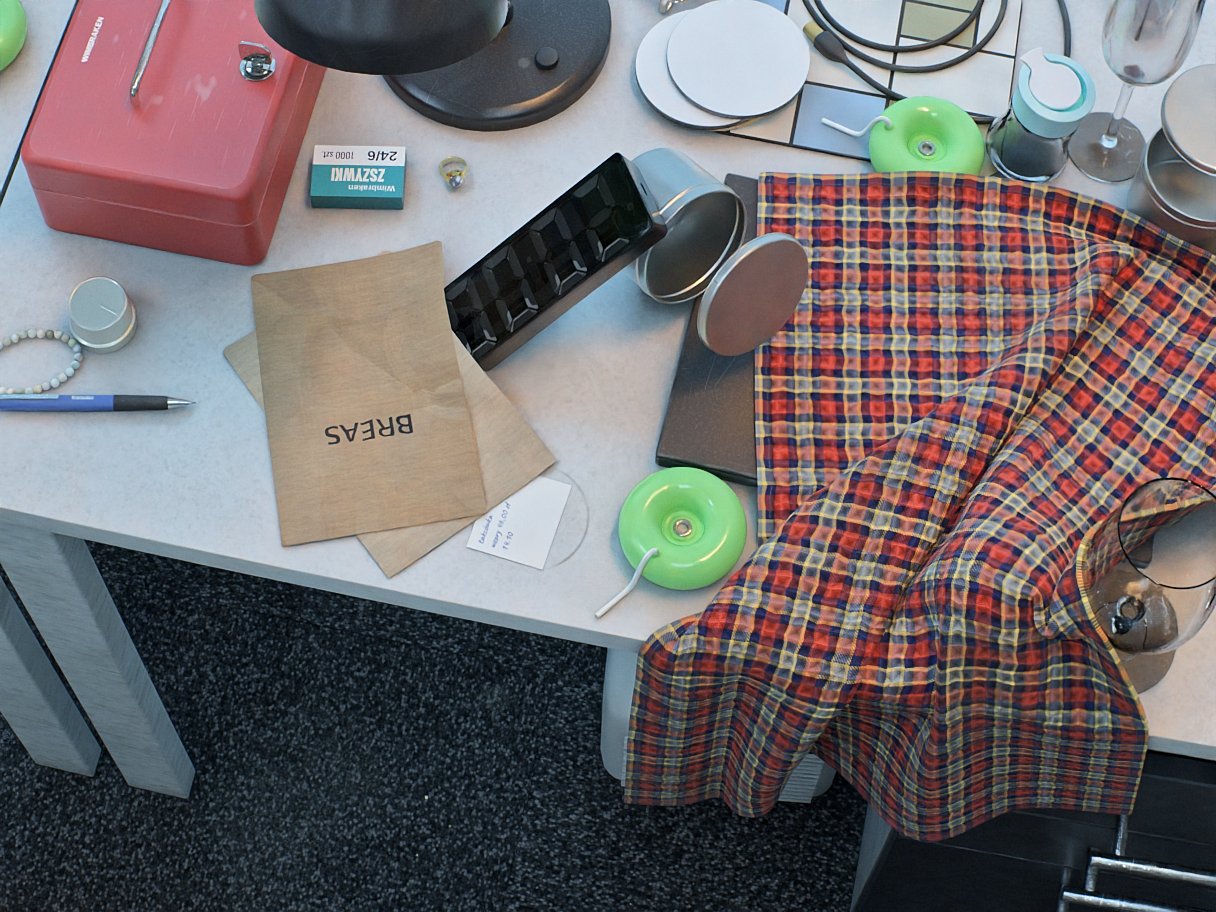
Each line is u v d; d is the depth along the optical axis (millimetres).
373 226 1513
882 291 1477
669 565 1376
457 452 1432
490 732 2119
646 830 2079
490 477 1428
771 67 1559
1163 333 1469
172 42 1470
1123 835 1557
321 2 1134
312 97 1539
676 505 1404
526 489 1426
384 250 1505
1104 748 1384
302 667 2143
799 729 1402
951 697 1357
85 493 1415
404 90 1548
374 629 2164
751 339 1426
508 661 2153
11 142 1537
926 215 1504
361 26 1132
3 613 1729
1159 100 1582
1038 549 1340
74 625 1682
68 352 1462
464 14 1150
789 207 1505
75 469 1423
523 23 1568
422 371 1453
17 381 1451
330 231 1510
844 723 1477
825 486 1402
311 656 2149
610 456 1439
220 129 1439
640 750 1492
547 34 1566
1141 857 1654
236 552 1400
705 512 1398
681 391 1442
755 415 1432
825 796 2100
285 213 1516
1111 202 1540
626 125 1557
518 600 1391
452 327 1458
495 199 1526
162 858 2050
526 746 2114
